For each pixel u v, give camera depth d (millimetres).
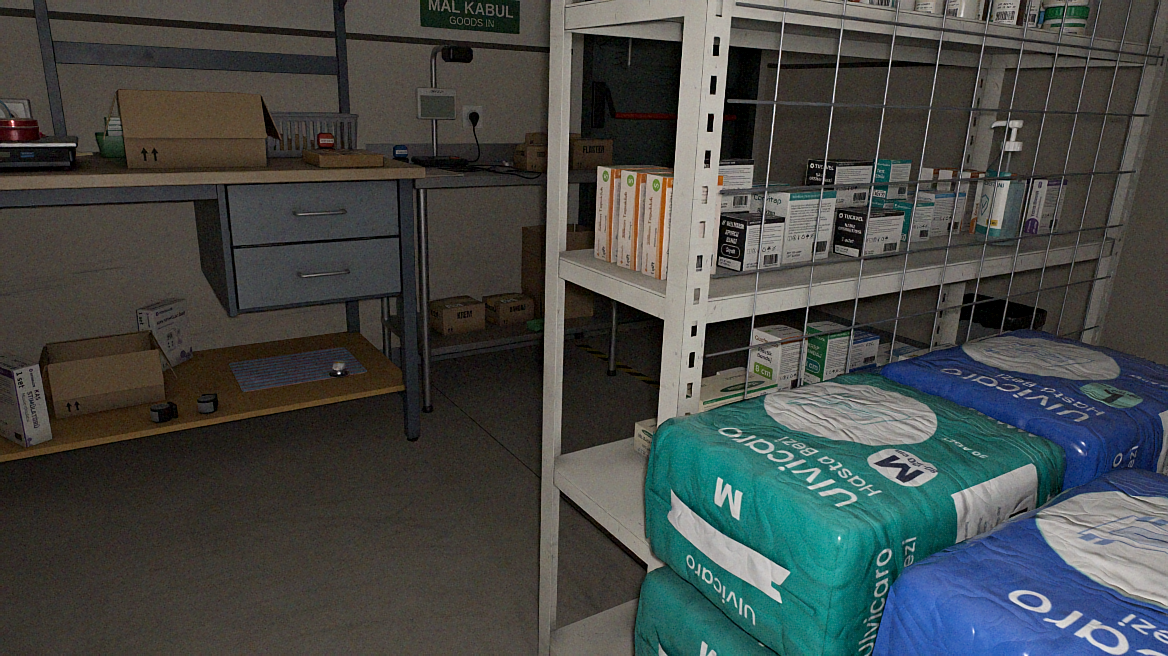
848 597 648
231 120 1895
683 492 804
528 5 2896
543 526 1280
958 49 1510
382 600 1617
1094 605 532
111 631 1500
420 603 1611
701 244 876
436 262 2968
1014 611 528
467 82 2846
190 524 1875
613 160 3366
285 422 2467
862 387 934
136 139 1832
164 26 2294
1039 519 647
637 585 1695
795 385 1283
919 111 3122
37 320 2315
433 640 1503
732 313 938
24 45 2130
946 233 1427
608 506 1112
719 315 926
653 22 1141
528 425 2504
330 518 1921
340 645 1482
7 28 2101
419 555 1779
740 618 752
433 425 2480
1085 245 1383
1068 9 1283
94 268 2359
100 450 2239
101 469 2129
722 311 927
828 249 1172
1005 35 1089
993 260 1229
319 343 2665
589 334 3495
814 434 793
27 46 2134
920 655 563
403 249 2177
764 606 716
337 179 1998
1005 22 1191
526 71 2962
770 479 710
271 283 2008
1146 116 1361
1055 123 2688
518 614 1587
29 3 2112
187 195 1851
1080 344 1137
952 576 570
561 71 1050
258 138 1967
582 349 3283
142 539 1807
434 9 2701
